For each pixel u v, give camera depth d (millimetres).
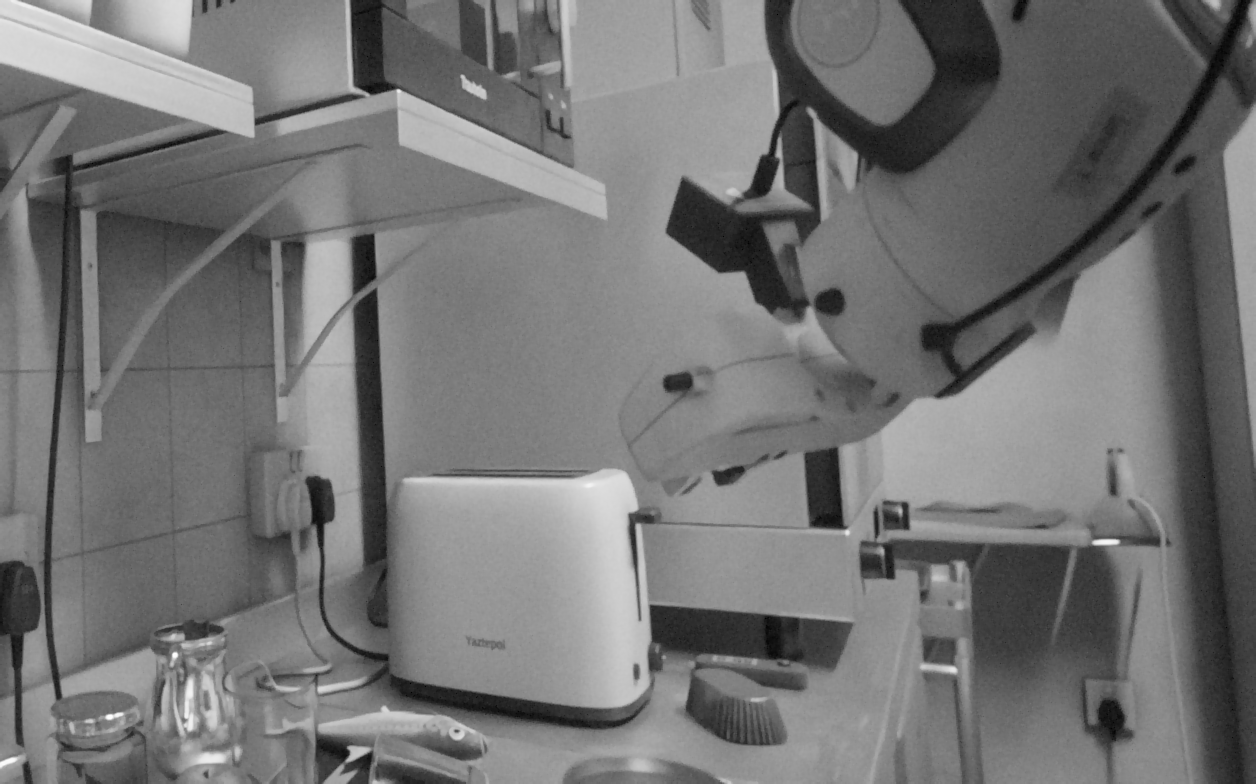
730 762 867
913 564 1884
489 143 875
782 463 1135
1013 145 428
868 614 1339
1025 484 2464
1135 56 393
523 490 1016
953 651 1585
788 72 497
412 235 1437
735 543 1162
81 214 1050
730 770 850
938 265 463
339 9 805
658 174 1229
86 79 642
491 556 1029
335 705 1078
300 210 1141
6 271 966
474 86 918
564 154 1121
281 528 1260
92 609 1028
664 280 1220
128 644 1068
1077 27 407
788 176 1151
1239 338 1949
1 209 807
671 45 2180
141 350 1117
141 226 1131
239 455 1252
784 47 492
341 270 1491
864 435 619
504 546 1021
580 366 1281
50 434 998
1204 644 2259
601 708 963
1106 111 402
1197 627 2267
